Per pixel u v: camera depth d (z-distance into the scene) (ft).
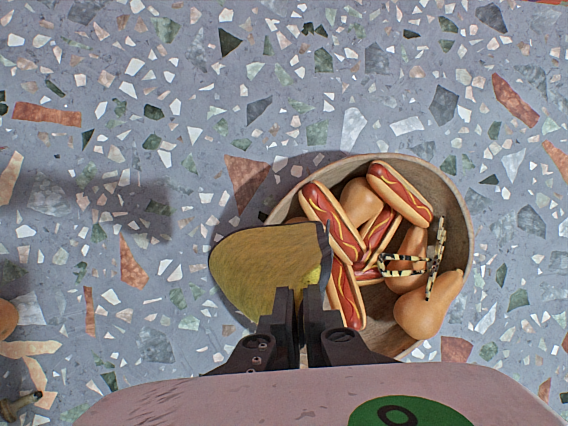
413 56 2.191
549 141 2.306
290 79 2.099
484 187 2.252
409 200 1.850
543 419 0.211
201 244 2.041
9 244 1.918
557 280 2.317
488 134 2.254
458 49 2.227
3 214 1.914
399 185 1.813
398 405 0.226
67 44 1.949
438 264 1.873
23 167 1.925
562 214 2.319
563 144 2.318
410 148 2.191
